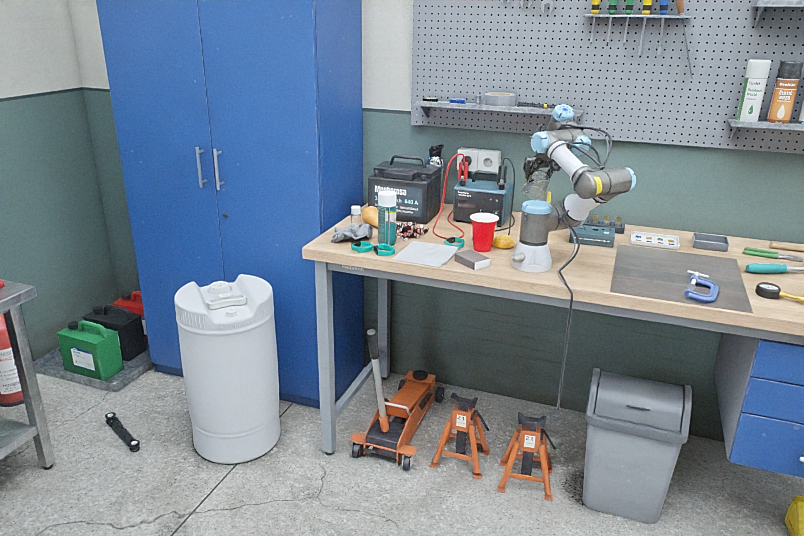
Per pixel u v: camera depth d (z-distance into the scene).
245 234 2.631
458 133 2.613
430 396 2.963
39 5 2.900
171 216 2.730
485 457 2.572
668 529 2.238
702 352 2.587
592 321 2.700
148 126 2.607
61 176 3.138
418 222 2.469
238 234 2.643
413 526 2.231
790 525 2.230
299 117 2.361
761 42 2.134
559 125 2.024
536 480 2.371
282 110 2.375
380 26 2.569
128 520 2.242
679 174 2.383
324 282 2.277
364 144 2.772
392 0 2.518
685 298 1.875
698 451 2.629
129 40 2.495
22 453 2.563
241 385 2.376
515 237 2.348
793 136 2.197
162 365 3.106
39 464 2.470
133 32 2.476
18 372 2.314
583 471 2.505
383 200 2.171
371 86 2.670
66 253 3.232
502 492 2.388
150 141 2.630
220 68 2.402
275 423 2.586
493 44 2.424
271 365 2.464
